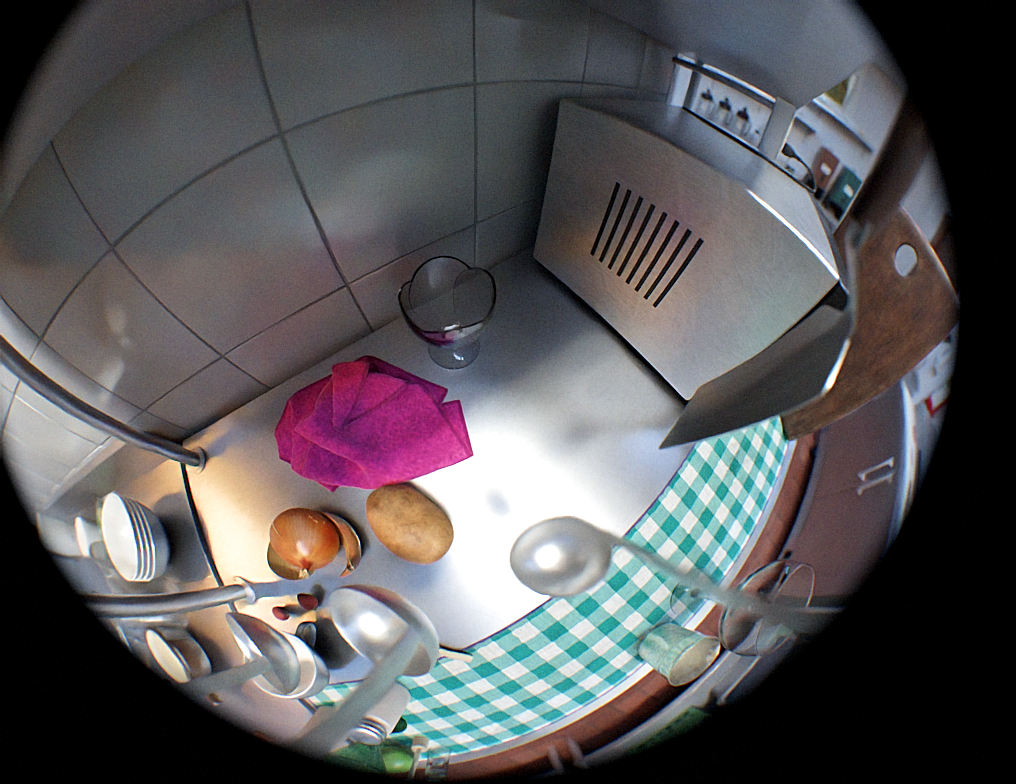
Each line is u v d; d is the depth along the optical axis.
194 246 0.173
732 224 0.171
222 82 0.109
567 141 0.291
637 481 0.255
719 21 0.077
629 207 0.269
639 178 0.239
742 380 0.117
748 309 0.184
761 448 0.233
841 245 0.140
